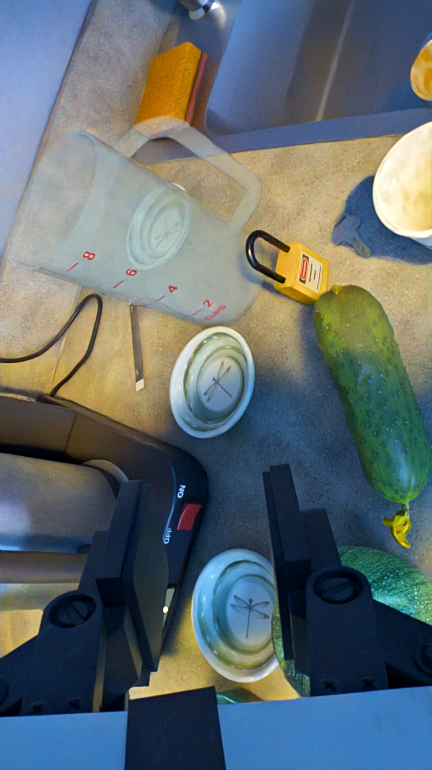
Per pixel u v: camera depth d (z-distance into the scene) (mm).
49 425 568
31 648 109
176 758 69
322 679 88
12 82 638
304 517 137
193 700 79
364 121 460
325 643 94
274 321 489
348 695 77
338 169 473
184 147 628
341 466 416
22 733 77
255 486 467
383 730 70
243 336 510
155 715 77
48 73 663
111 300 667
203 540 494
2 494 418
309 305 466
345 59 713
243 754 69
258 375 489
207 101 617
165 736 73
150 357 595
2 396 530
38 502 431
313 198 486
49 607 112
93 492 477
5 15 613
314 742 70
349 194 460
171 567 477
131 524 131
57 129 659
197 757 69
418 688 76
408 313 403
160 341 589
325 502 419
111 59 683
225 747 71
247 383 465
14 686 101
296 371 462
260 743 71
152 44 715
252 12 629
